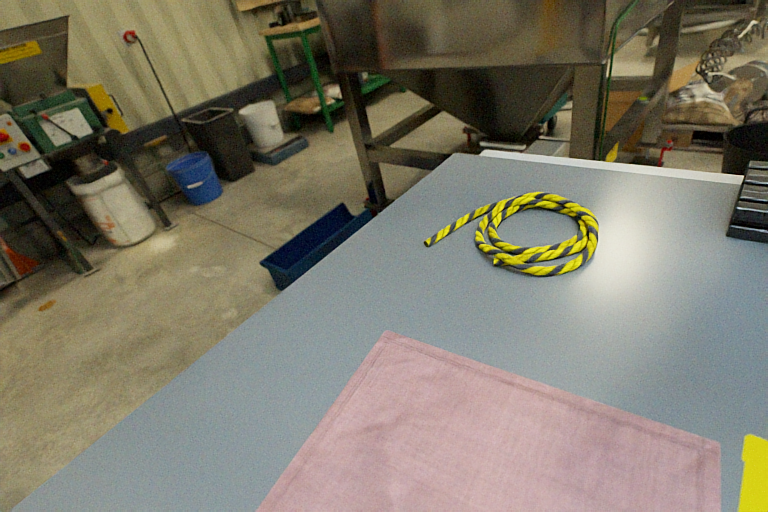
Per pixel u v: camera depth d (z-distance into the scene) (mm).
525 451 319
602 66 1120
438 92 1760
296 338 475
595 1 1027
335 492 324
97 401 1608
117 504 355
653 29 3489
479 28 1255
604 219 535
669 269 442
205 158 2889
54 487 381
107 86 2937
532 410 345
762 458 283
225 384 440
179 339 1811
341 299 515
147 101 3156
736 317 378
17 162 2102
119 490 365
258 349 473
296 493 330
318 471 340
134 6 2945
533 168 686
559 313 424
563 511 282
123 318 2030
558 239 522
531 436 328
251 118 3288
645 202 547
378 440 352
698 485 278
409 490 314
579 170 650
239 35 3524
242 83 3694
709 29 3830
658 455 298
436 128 3262
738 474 279
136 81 3067
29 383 1780
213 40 3375
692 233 480
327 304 512
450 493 306
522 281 474
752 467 280
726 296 399
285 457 358
